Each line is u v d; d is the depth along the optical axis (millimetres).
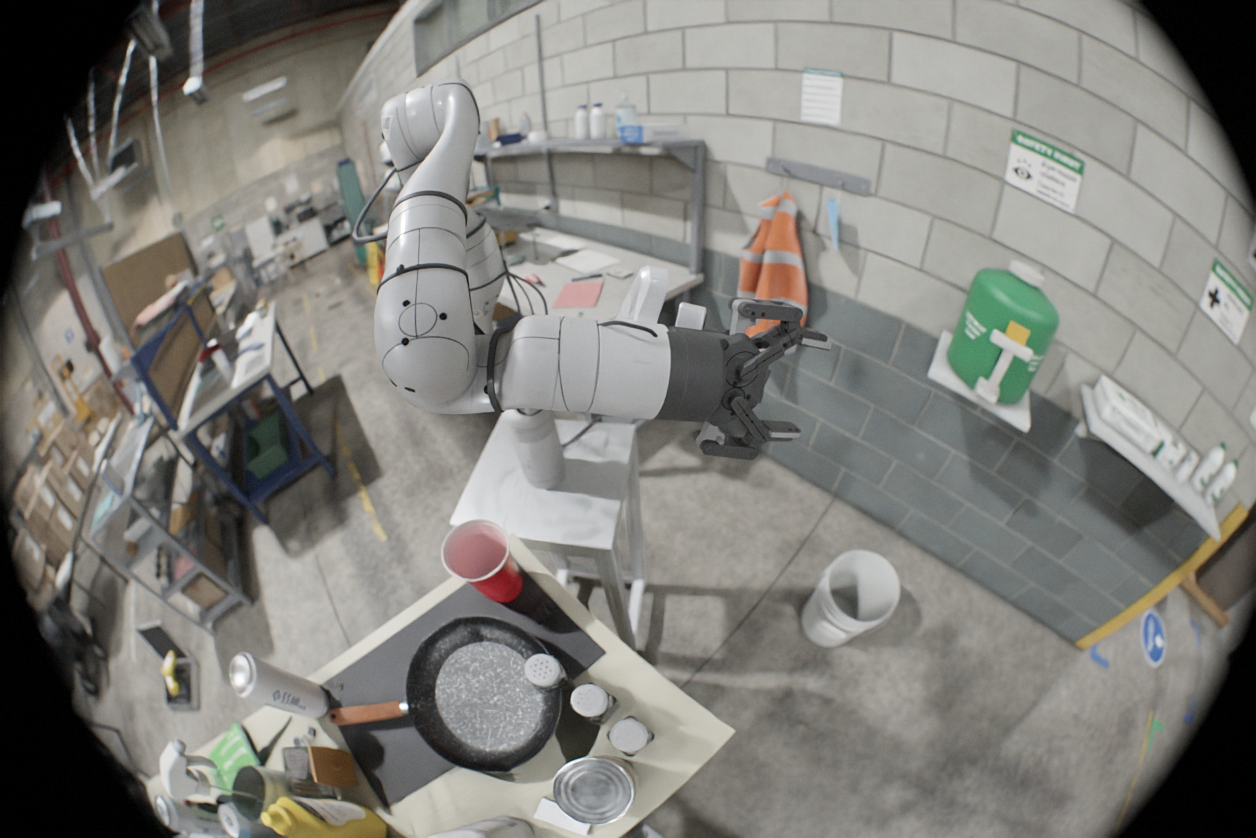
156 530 804
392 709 352
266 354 1517
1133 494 619
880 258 1155
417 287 228
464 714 380
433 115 300
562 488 817
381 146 3567
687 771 340
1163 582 452
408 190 262
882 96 814
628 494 1082
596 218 2062
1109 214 448
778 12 819
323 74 4645
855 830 674
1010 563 1188
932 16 510
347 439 2285
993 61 478
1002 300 693
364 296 4209
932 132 775
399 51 2493
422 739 326
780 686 1211
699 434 359
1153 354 465
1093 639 795
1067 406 810
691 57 1145
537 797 309
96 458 1039
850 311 1352
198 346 1843
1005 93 518
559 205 2217
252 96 2745
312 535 1697
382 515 1841
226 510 1735
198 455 1413
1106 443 701
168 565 914
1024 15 287
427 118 300
